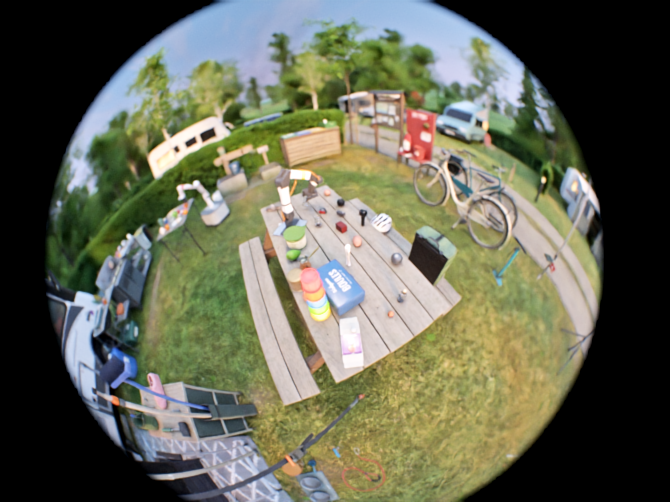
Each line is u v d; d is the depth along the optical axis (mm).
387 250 1134
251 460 723
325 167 3977
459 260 1829
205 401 756
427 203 2579
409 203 2665
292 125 3909
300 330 1603
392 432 869
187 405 558
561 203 2504
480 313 1351
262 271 1547
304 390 894
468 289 1566
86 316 656
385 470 603
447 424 767
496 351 1037
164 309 1885
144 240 2606
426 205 2575
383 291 951
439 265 1044
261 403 1151
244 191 3773
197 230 3022
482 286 1543
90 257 2260
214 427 634
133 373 1072
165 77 1183
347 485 536
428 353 1267
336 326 862
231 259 2337
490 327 1223
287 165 4456
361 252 1151
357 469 662
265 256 1773
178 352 1463
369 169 3663
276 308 1296
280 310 1282
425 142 2778
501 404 630
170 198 3576
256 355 1465
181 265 2440
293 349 1081
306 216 1476
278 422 1026
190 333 1635
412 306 864
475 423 645
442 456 536
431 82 9340
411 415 937
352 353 752
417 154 2923
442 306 826
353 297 854
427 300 868
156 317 1795
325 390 1215
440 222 2306
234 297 1907
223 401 935
